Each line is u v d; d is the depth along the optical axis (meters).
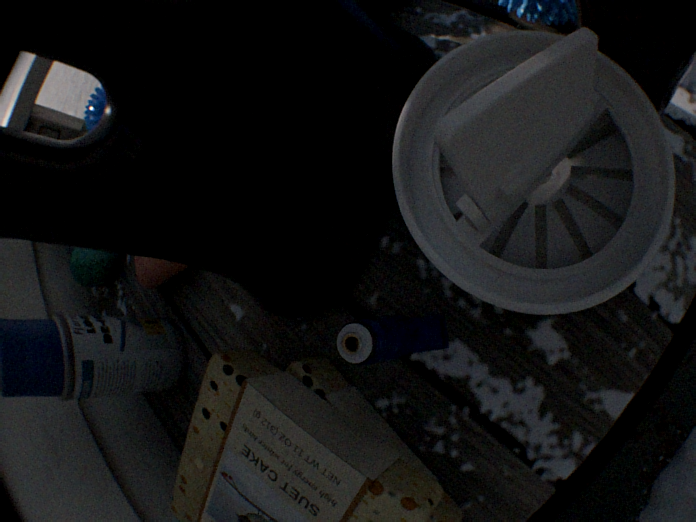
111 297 0.308
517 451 0.172
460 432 0.177
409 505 0.122
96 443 0.216
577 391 0.156
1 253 0.262
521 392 0.167
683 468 0.251
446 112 0.074
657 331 0.141
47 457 0.170
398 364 0.192
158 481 0.237
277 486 0.141
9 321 0.137
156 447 0.263
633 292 0.166
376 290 0.199
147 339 0.225
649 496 0.273
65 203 0.083
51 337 0.158
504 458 0.167
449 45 0.190
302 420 0.143
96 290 0.325
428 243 0.069
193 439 0.162
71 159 0.083
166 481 0.242
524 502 0.160
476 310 0.178
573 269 0.063
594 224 0.067
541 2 0.134
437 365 0.183
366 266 0.202
